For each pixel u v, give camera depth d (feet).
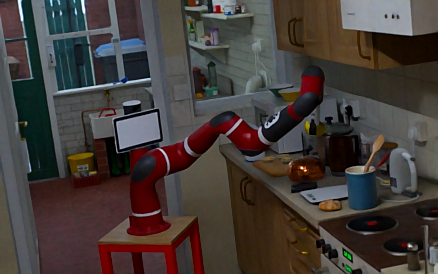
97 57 34.515
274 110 13.389
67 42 38.942
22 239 15.083
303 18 12.085
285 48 13.167
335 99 13.606
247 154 11.050
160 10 14.328
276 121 10.485
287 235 11.794
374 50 9.810
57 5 38.435
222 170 15.129
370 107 12.761
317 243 9.862
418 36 9.917
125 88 26.556
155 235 11.738
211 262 15.392
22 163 16.394
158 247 11.485
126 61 34.289
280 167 12.575
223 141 15.036
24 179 16.460
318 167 11.769
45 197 24.299
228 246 15.422
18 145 15.627
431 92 10.701
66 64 39.110
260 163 12.979
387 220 9.662
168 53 14.496
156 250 11.507
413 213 9.889
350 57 10.532
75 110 26.276
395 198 10.510
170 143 15.417
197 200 15.109
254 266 14.223
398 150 10.608
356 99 13.273
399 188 10.637
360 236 9.292
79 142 26.488
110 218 21.337
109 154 26.276
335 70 13.994
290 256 11.907
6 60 17.132
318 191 11.027
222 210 15.266
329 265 9.770
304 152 13.468
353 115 13.237
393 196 10.606
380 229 9.374
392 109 11.973
